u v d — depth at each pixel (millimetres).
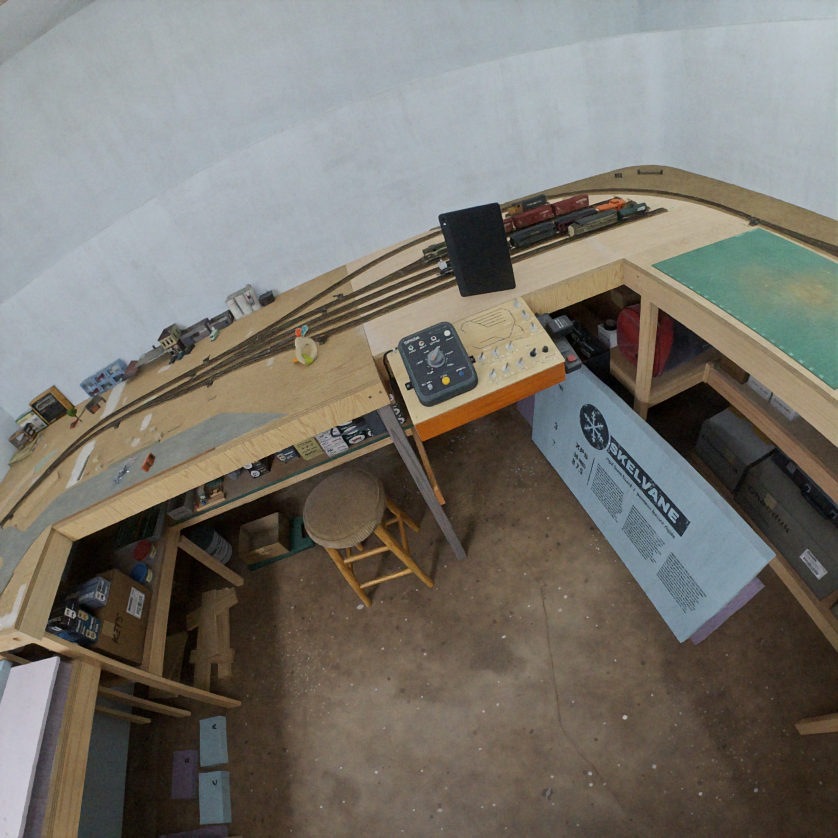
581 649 1269
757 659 1021
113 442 1180
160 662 1150
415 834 966
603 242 1125
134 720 1366
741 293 788
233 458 990
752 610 1135
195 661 1579
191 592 1919
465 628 1455
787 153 938
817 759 748
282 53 1054
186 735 1355
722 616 987
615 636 1261
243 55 1023
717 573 943
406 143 1343
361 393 974
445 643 1434
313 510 1364
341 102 1211
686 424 1775
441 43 1151
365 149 1322
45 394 1452
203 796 1119
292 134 1221
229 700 1373
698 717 977
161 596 1319
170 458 991
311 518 1346
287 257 1500
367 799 1077
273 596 1785
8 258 1131
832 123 753
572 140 1465
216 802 1098
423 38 1128
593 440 1445
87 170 1074
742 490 1281
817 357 601
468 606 1516
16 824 489
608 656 1221
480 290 1084
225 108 1114
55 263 1202
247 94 1107
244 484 1584
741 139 1076
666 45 1132
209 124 1130
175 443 1036
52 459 1276
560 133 1437
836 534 946
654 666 1142
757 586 846
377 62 1150
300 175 1320
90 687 856
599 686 1160
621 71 1297
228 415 1045
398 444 1140
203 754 1254
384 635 1521
